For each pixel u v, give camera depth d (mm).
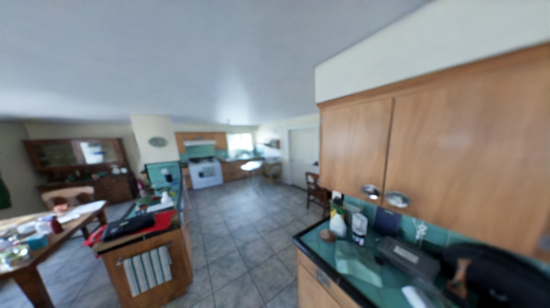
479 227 441
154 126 2148
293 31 539
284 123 3547
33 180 2465
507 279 492
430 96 479
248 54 678
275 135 3990
